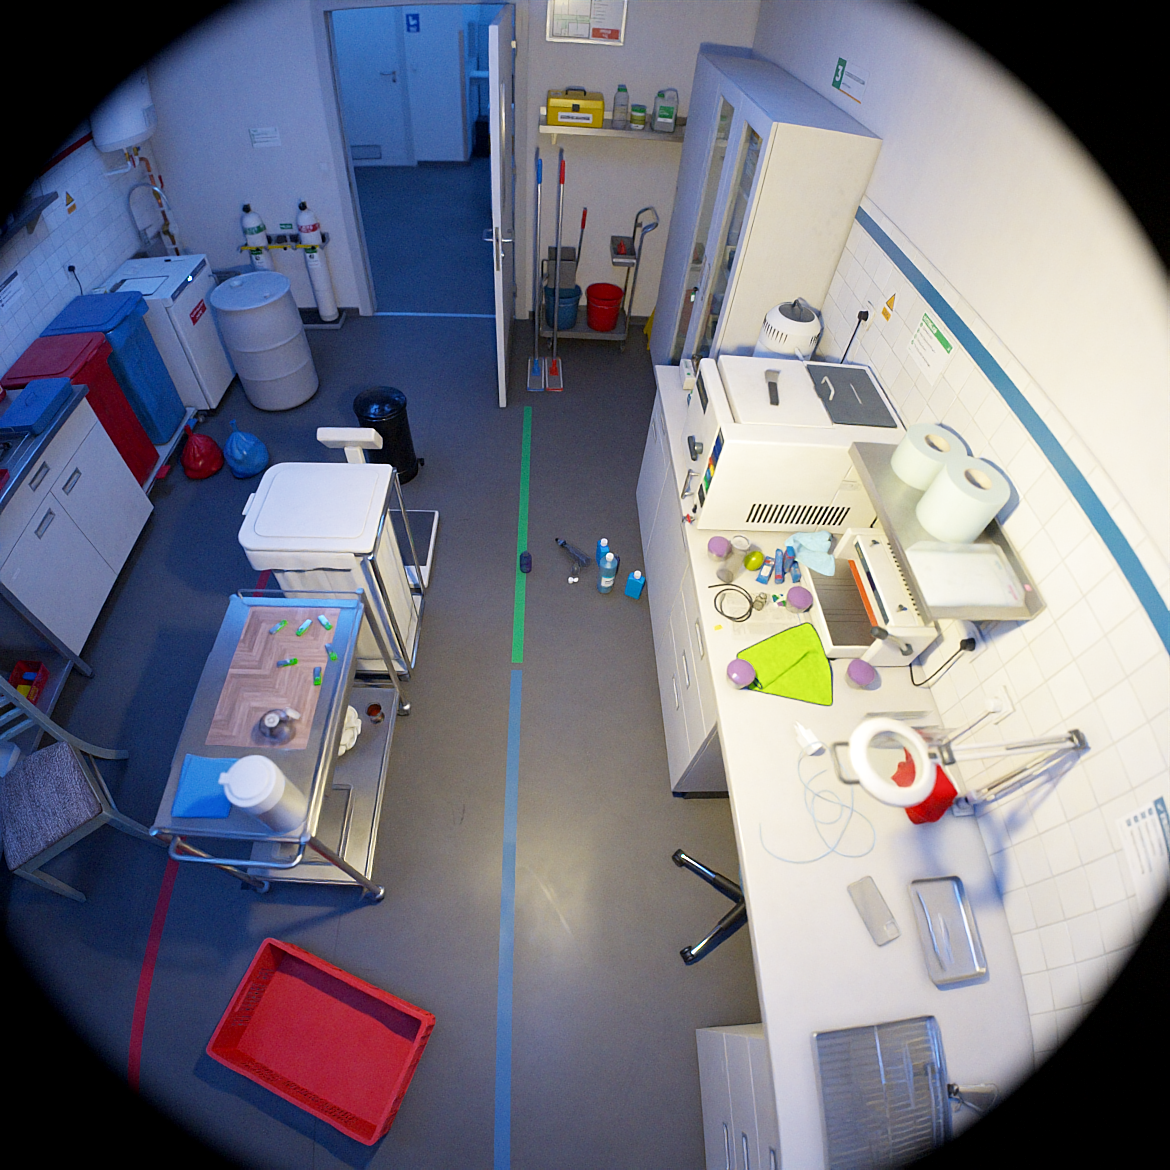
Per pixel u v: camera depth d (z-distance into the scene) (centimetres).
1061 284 117.2
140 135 270.3
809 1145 100.8
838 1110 104.7
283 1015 177.7
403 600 247.6
